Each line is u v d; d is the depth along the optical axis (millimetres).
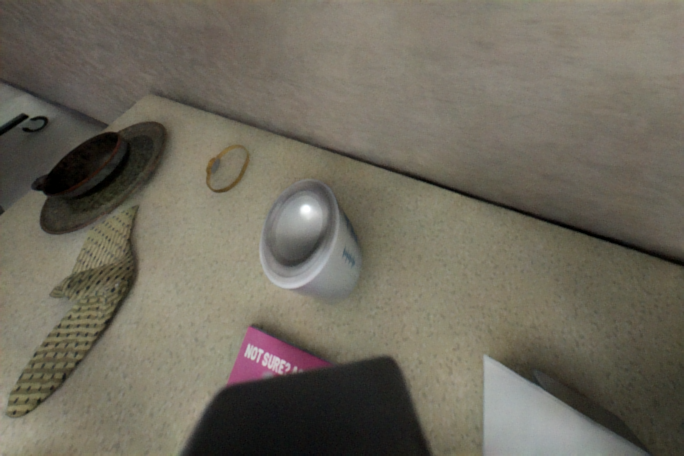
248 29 256
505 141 228
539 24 146
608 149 190
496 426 171
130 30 366
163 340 248
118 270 280
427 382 211
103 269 276
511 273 257
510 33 157
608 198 229
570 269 254
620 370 205
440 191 324
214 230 319
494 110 206
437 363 218
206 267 290
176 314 262
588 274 250
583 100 170
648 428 185
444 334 230
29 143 1295
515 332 227
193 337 247
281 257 177
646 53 136
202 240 311
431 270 266
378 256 280
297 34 233
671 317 223
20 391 230
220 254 298
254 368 219
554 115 187
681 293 234
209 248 304
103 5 343
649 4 121
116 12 342
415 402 204
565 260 260
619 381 201
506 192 287
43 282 296
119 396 224
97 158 398
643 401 193
